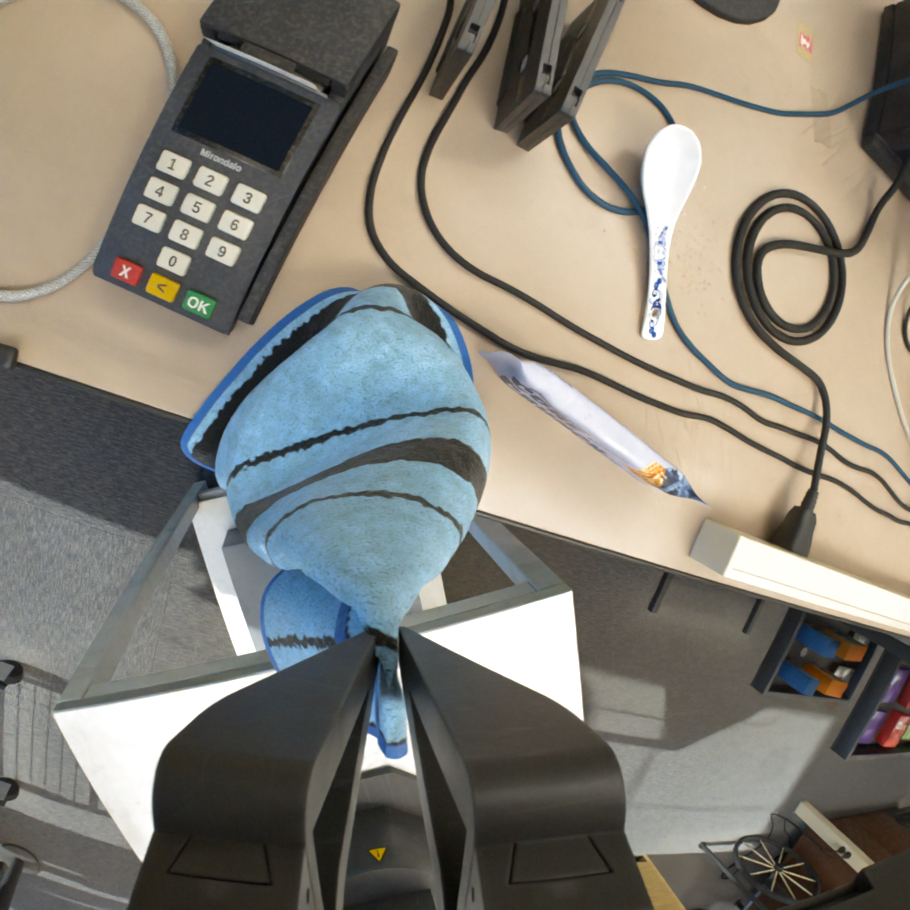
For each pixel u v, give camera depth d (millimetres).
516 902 54
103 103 256
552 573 530
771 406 398
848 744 875
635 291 353
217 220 260
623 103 324
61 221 266
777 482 415
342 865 88
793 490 421
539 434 358
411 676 115
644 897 54
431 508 187
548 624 496
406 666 123
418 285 317
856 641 1133
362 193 303
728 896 2112
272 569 1022
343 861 89
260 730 72
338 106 250
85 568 1174
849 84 359
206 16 209
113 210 273
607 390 363
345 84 233
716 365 379
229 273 271
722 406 387
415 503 184
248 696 84
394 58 260
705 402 383
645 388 369
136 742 432
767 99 345
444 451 220
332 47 226
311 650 186
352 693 96
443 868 86
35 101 245
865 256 395
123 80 256
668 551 402
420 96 297
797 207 362
